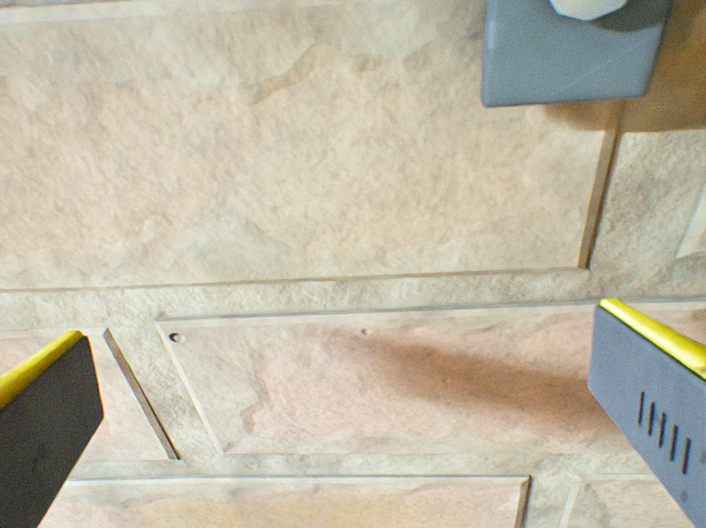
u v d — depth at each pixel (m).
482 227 0.115
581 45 0.081
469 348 0.139
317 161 0.106
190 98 0.098
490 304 0.131
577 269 0.122
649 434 0.089
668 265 0.121
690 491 0.079
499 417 0.158
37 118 0.102
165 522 0.209
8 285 0.131
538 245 0.117
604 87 0.085
